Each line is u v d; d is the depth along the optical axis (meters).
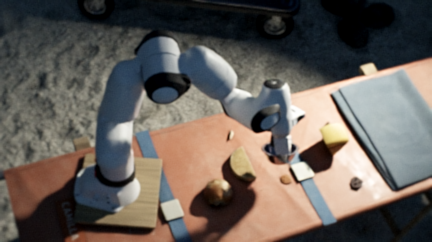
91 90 3.197
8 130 3.010
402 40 3.586
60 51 3.343
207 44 3.449
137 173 2.277
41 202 2.198
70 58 3.318
